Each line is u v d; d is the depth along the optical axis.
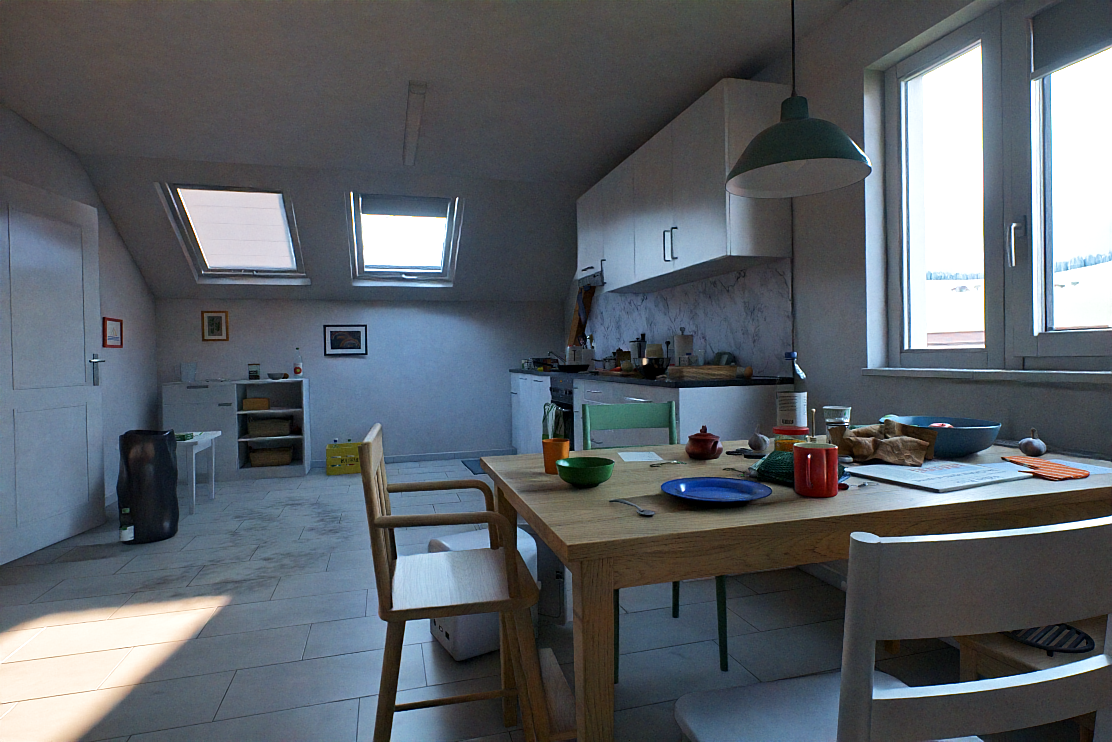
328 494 4.620
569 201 5.179
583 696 0.952
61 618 2.444
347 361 5.859
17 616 2.471
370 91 3.211
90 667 2.043
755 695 1.007
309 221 4.910
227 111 3.432
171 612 2.482
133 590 2.732
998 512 1.202
